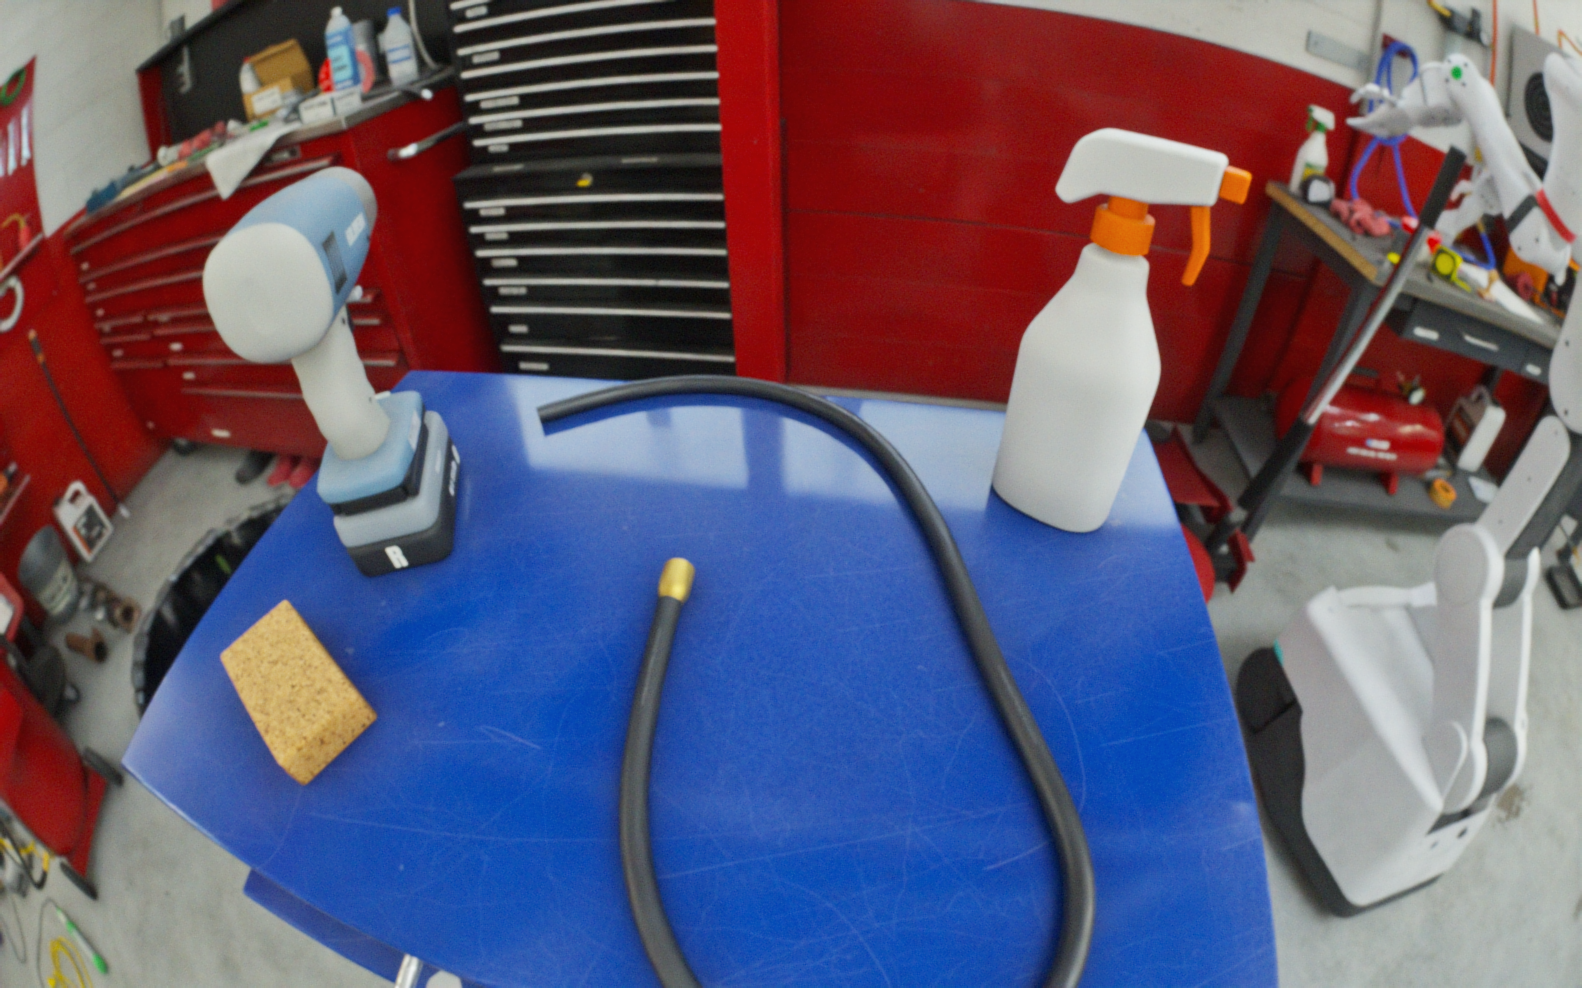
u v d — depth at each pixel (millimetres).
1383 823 807
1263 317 1804
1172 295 1825
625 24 1091
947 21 1437
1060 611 385
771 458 492
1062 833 271
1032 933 247
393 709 325
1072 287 357
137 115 1436
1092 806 292
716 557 419
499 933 241
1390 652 1046
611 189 1292
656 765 313
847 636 374
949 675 354
